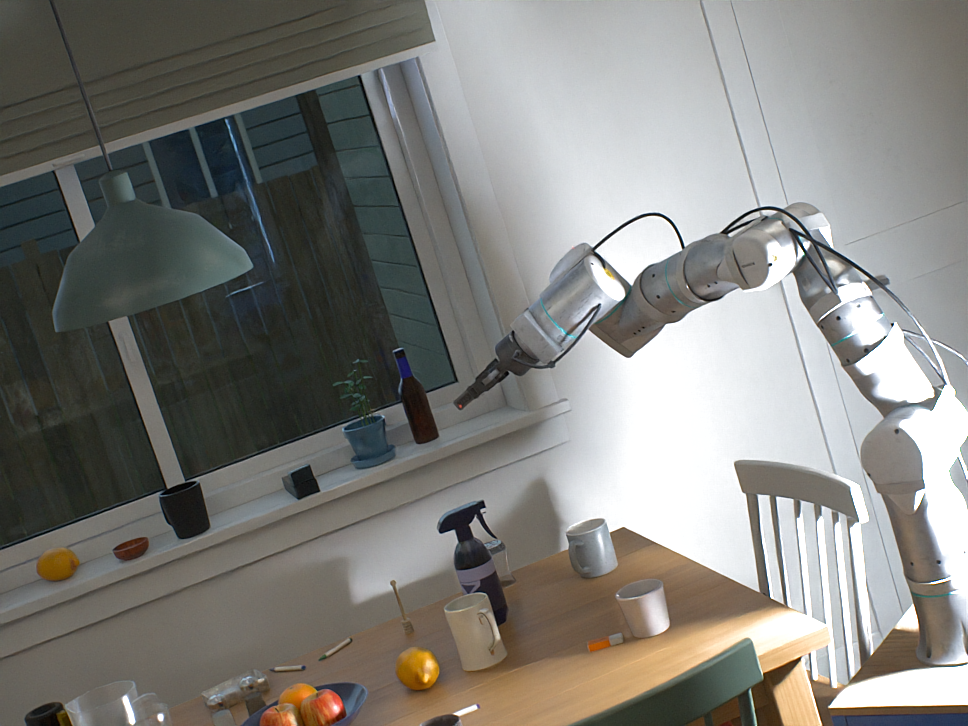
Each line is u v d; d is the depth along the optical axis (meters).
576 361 4.144
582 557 3.427
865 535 4.391
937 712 2.803
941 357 4.442
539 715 2.846
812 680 3.390
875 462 2.883
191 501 3.887
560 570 3.544
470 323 4.205
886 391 2.937
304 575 3.989
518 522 4.133
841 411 4.343
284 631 3.986
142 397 3.999
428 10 3.955
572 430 4.155
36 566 3.874
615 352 4.171
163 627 3.903
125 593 3.859
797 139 4.268
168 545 3.896
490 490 4.106
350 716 2.968
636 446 4.206
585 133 4.106
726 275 2.971
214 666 3.944
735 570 4.310
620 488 4.203
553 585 3.465
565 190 4.102
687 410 4.239
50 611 3.813
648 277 3.131
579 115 4.098
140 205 2.885
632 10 4.116
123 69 3.718
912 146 4.371
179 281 2.780
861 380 2.951
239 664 3.961
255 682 3.196
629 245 4.160
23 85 3.661
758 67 4.223
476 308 4.207
